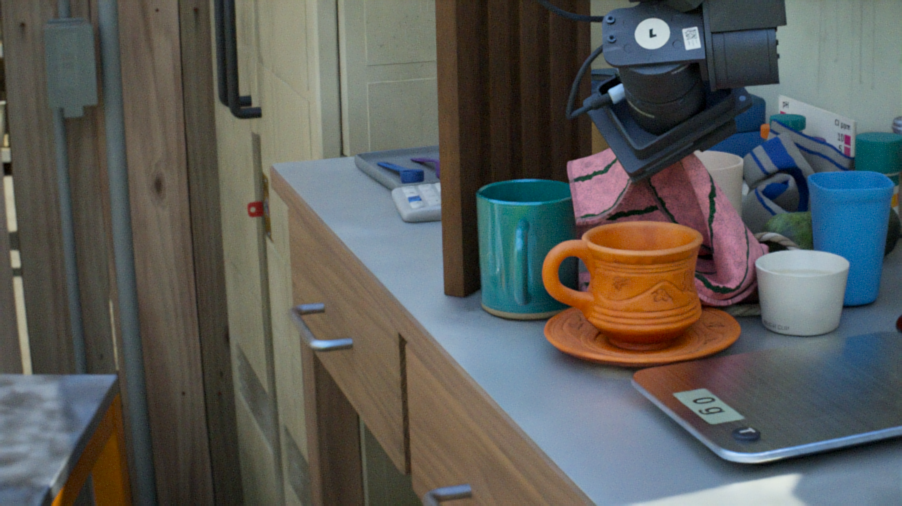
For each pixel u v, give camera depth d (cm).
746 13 110.2
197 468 286.4
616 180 127.2
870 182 133.9
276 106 214.3
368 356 147.6
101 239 273.0
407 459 139.9
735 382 109.5
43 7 262.6
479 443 116.9
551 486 101.5
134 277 268.3
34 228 268.2
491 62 135.9
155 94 272.5
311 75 192.9
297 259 175.7
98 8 259.1
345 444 186.7
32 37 262.8
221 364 285.0
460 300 134.1
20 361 270.9
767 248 137.0
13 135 264.3
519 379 115.7
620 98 118.6
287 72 205.3
